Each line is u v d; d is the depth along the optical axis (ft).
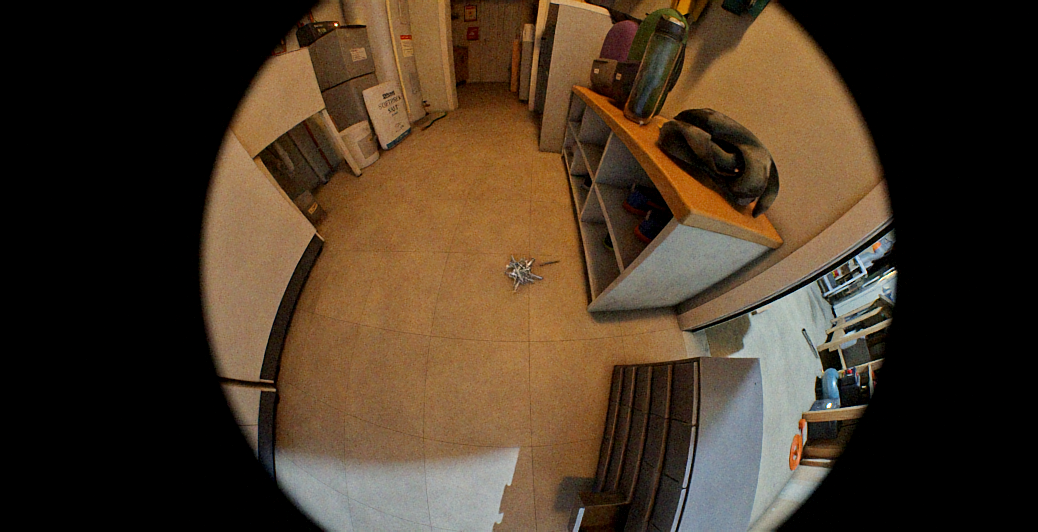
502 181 2.822
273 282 0.806
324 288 1.427
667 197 0.709
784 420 1.089
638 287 1.344
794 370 1.595
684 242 0.820
